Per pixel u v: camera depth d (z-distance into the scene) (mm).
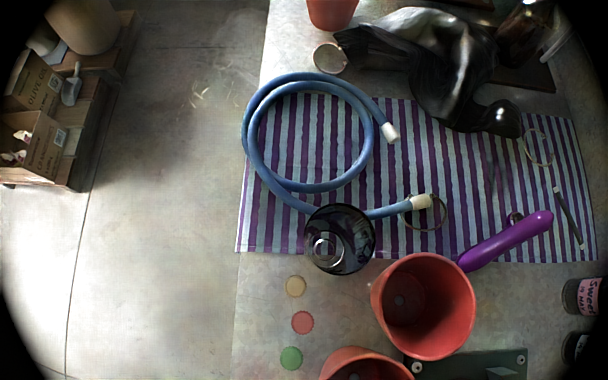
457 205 397
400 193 400
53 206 1240
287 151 412
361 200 397
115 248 1196
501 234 337
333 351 344
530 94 458
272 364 339
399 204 374
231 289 1163
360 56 462
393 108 437
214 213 1249
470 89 398
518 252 380
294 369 333
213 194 1273
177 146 1334
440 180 407
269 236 376
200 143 1340
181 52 1490
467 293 279
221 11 1577
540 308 360
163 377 1059
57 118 1249
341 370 331
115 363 1064
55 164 1156
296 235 381
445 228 388
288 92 427
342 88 430
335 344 347
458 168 412
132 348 1085
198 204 1259
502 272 374
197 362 1081
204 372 1071
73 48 1271
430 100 434
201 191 1276
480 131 432
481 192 403
